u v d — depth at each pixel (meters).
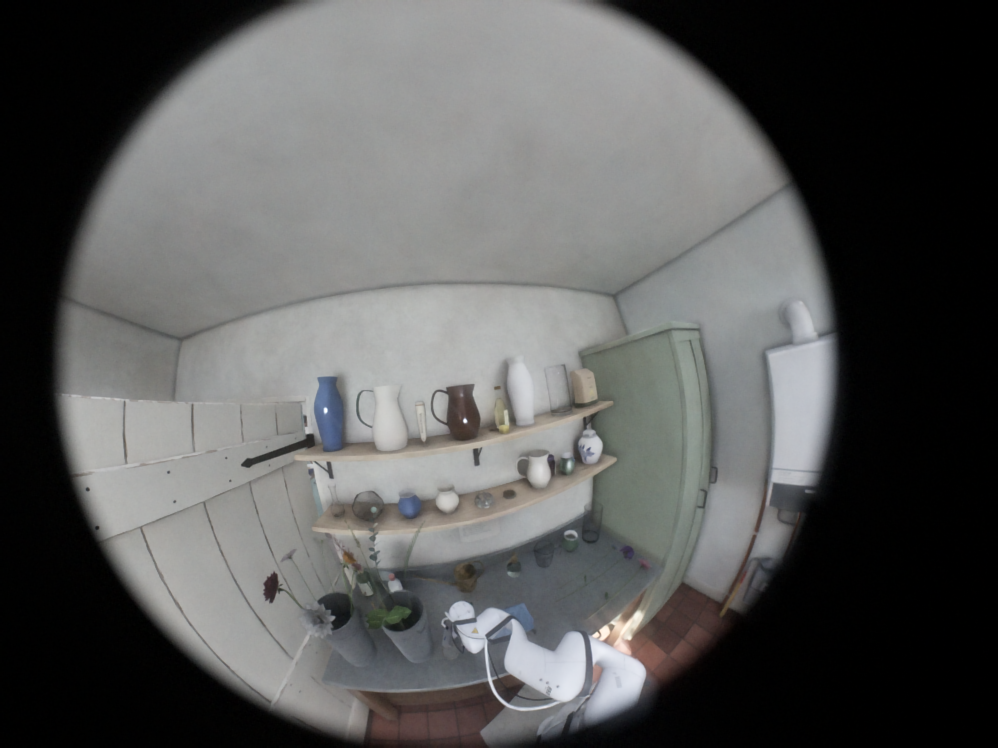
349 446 0.646
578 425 0.851
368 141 0.227
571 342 0.953
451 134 0.240
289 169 0.220
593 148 0.214
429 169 0.332
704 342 0.464
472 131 0.233
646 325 0.877
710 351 0.429
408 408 0.775
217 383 0.634
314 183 0.286
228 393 0.641
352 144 0.223
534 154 0.278
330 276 0.689
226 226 0.256
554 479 0.663
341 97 0.113
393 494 0.681
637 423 0.559
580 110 0.130
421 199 0.427
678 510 0.259
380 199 0.401
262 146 0.133
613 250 0.622
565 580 0.394
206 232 0.224
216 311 0.579
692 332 0.453
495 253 0.713
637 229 0.451
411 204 0.440
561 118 0.165
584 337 0.977
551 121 0.180
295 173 0.237
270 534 0.296
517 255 0.728
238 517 0.223
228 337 0.701
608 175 0.277
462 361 0.847
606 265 0.753
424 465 0.729
